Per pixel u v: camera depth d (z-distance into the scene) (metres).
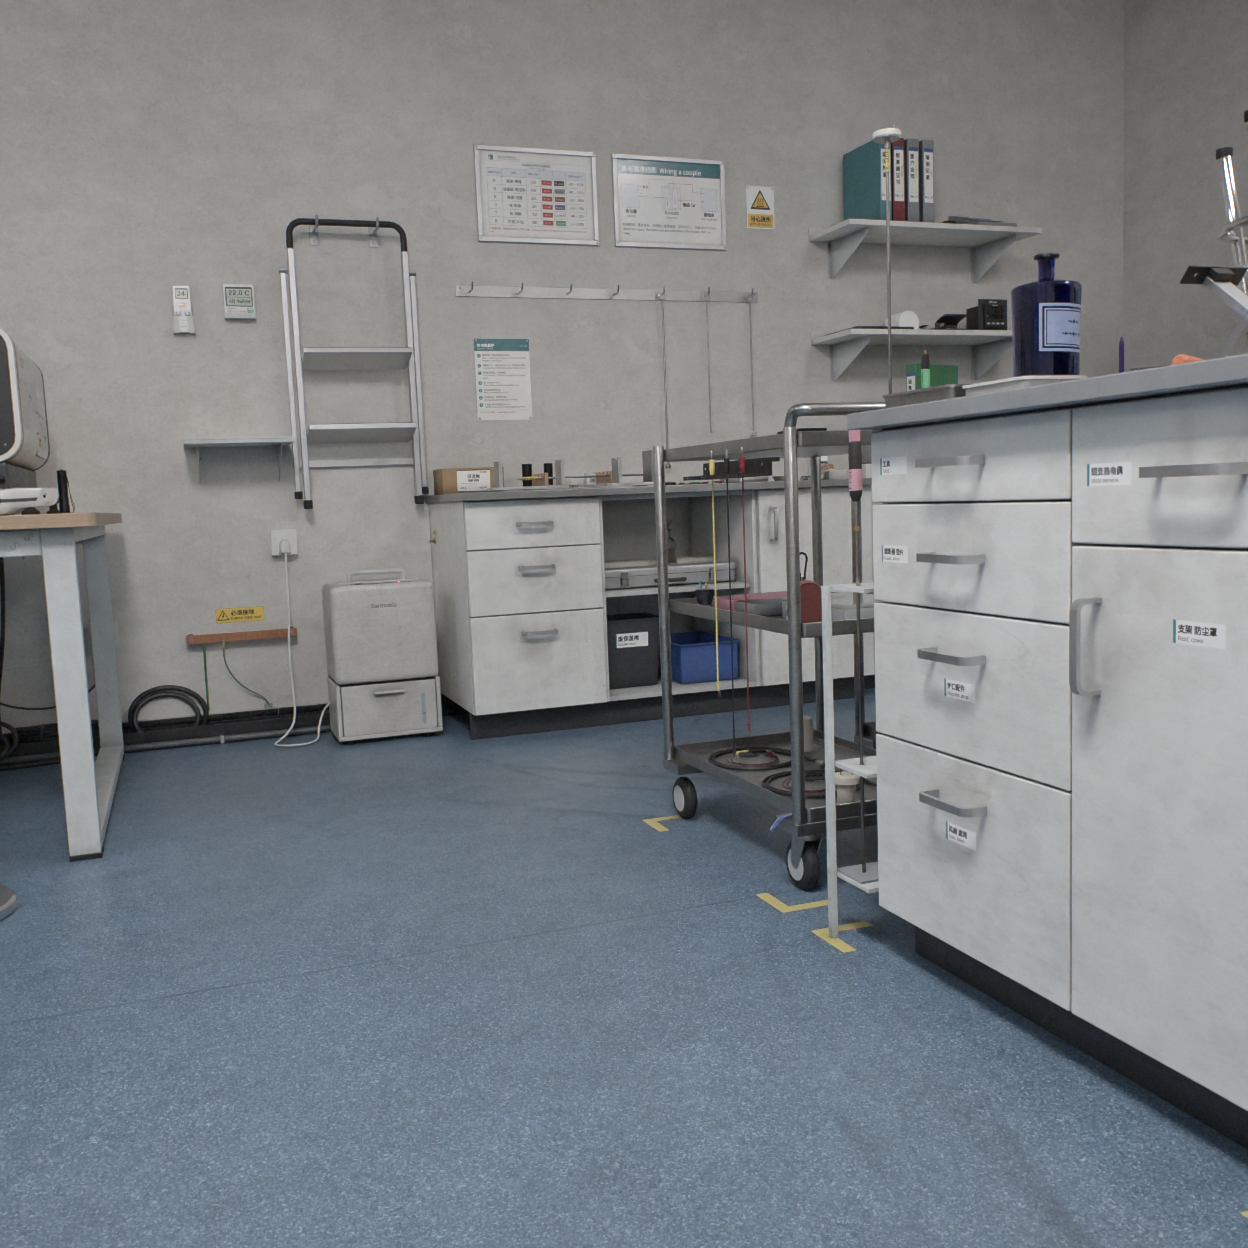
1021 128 4.942
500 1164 1.370
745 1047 1.635
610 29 4.300
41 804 3.200
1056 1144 1.365
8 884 2.505
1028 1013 1.683
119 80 3.763
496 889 2.345
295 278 3.910
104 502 3.853
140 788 3.342
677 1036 1.676
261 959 2.028
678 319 4.487
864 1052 1.607
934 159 4.811
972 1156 1.348
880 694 1.856
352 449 4.112
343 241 4.041
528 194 4.242
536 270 4.282
